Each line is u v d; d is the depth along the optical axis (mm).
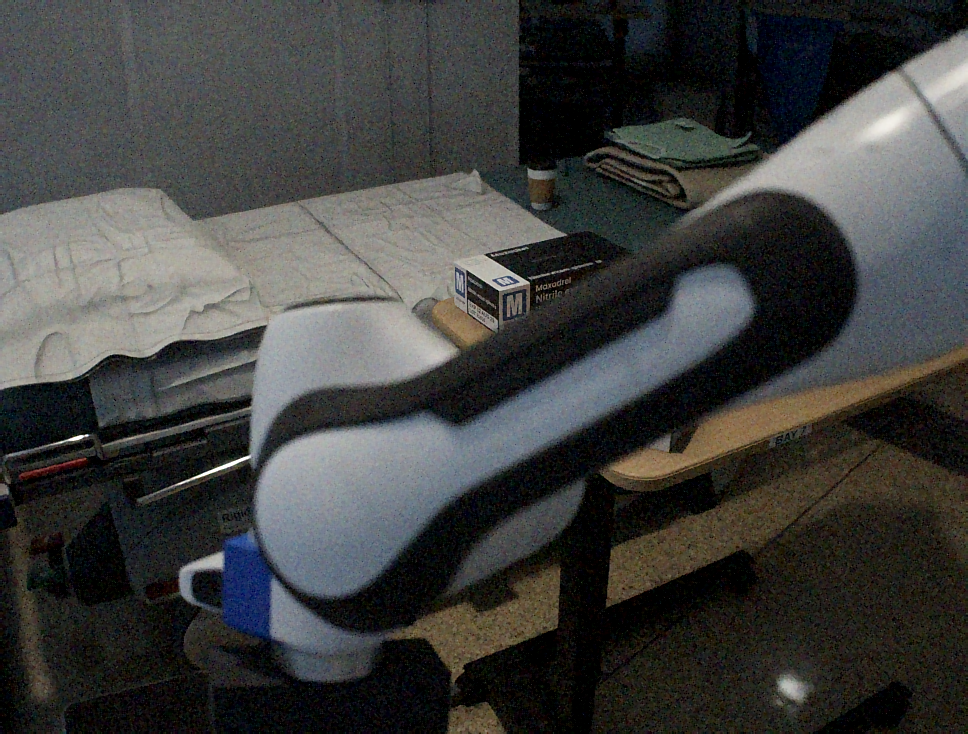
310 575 346
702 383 301
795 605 1969
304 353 454
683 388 303
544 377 317
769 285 293
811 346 297
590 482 1268
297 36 2463
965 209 293
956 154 315
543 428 319
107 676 1790
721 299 300
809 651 1843
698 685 1777
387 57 2600
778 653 1843
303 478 345
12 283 1397
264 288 1662
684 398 303
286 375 458
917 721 1651
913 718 1658
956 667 1767
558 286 1279
